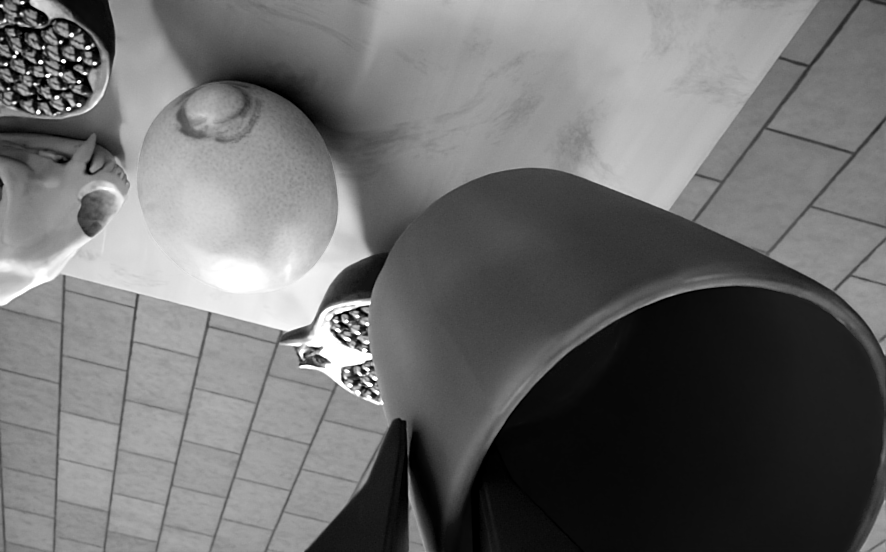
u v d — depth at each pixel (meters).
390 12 0.495
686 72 0.498
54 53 0.467
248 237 0.508
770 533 0.326
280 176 0.504
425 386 0.291
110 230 0.645
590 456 0.366
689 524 0.340
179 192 0.501
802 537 0.320
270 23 0.509
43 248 0.563
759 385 0.334
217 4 0.505
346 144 0.563
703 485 0.344
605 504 0.353
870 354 0.287
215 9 0.507
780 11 0.466
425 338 0.300
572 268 0.277
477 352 0.276
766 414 0.333
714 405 0.348
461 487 0.263
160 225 0.516
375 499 0.260
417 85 0.526
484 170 0.564
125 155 0.593
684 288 0.262
